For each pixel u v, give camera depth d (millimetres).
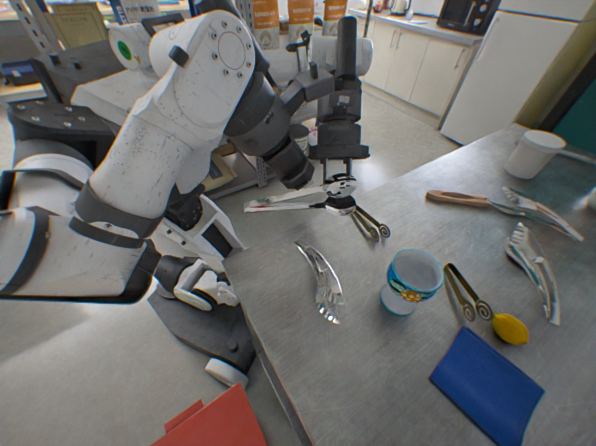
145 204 252
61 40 1157
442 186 945
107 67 542
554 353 563
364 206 864
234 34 249
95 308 1482
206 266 1328
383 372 529
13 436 1106
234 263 699
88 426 1129
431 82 2848
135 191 245
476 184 957
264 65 327
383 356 549
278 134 343
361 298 638
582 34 1930
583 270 710
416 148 2731
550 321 601
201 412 703
